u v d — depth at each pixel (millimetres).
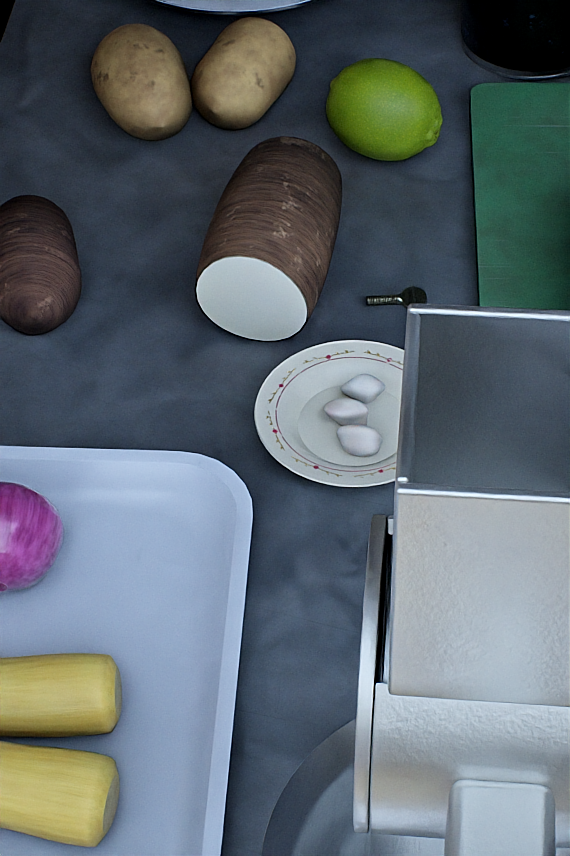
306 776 711
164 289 1003
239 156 1083
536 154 1059
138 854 756
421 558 470
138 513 886
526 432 529
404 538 464
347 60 1148
